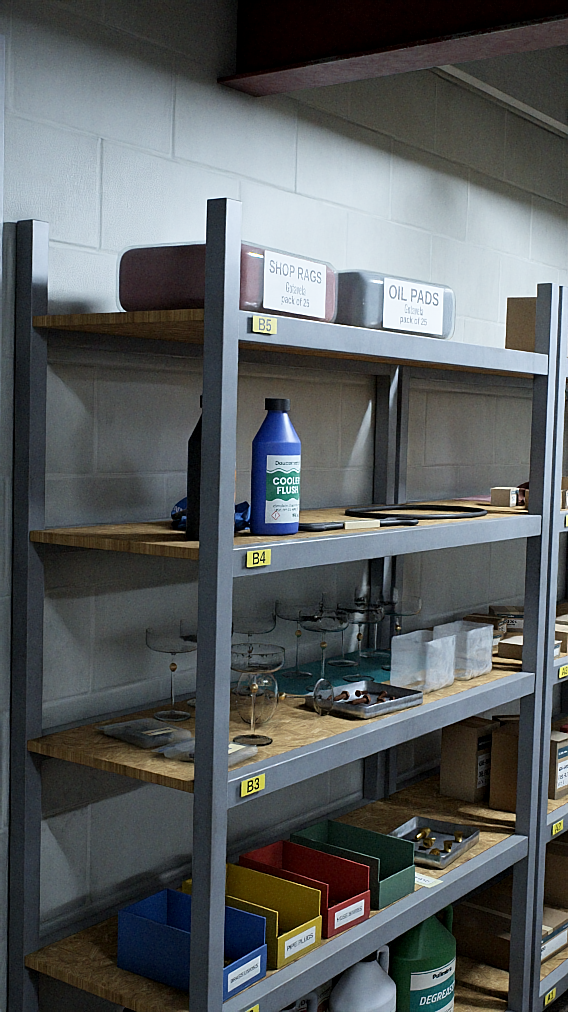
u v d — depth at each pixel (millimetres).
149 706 2364
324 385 2833
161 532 2099
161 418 2386
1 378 2057
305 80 2422
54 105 2114
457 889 2538
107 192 2229
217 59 2453
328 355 2670
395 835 2747
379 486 3012
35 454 2070
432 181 3175
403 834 2785
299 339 1964
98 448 2252
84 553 2239
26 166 2072
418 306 2352
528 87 3321
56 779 2217
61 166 2136
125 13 2237
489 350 2503
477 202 3381
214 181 2470
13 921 2131
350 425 2930
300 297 2042
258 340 1877
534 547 2775
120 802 2358
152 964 2039
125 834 2376
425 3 2239
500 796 2998
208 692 1847
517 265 3604
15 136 2049
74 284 2178
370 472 3017
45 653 2177
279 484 2080
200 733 1859
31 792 2111
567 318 2800
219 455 1816
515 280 3600
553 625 2844
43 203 2108
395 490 3052
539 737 2820
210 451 1826
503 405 3587
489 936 3090
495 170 3455
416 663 2859
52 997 2245
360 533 2181
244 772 1935
